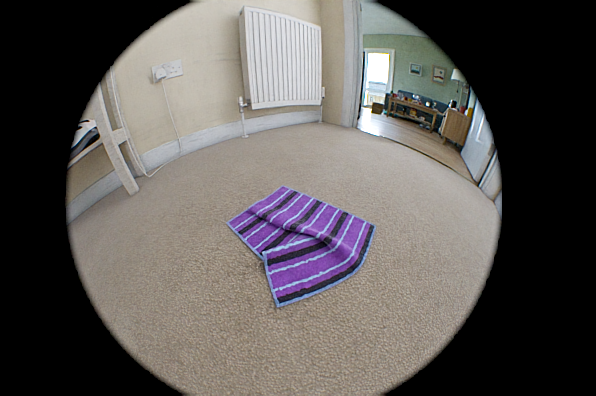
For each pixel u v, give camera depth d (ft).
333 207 0.973
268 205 1.003
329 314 0.481
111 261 0.570
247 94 2.053
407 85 7.689
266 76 1.952
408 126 5.213
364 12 3.876
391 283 0.536
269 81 2.023
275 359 0.347
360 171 1.375
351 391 0.200
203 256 0.713
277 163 1.539
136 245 0.721
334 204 1.008
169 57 1.090
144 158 1.650
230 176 1.375
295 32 1.600
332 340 0.392
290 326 0.455
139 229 0.841
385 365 0.251
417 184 1.187
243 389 0.234
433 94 6.189
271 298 0.553
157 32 0.685
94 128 0.674
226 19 1.114
